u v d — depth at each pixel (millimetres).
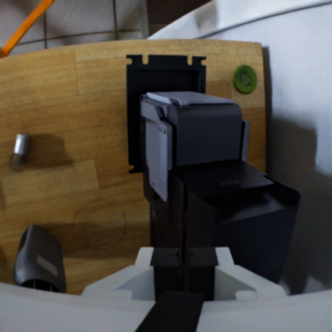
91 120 337
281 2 333
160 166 241
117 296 69
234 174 233
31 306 50
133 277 80
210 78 380
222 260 91
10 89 290
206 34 554
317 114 351
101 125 343
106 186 365
